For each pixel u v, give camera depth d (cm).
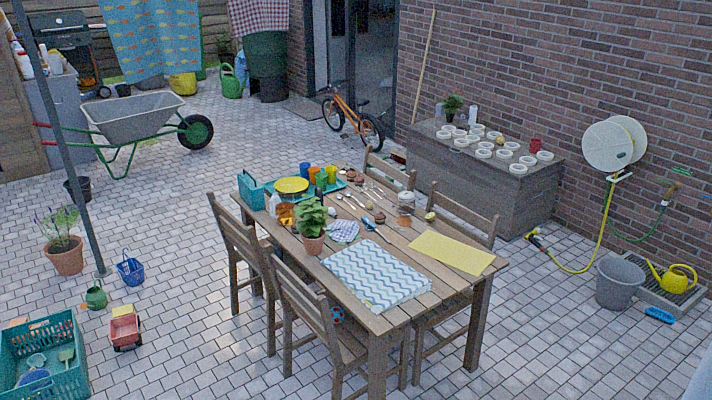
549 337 290.4
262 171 478.8
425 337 290.4
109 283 333.6
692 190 308.1
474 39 410.4
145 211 414.0
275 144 534.8
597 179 357.9
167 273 342.2
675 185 310.3
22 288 328.5
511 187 352.8
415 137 422.2
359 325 236.5
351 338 229.2
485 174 369.4
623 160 315.9
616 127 313.3
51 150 471.1
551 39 354.7
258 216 267.3
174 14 302.8
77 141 481.5
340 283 218.7
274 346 275.5
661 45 298.1
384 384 217.9
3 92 428.6
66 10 648.7
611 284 299.1
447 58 441.0
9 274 341.3
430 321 242.5
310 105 638.3
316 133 561.7
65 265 332.9
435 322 245.8
